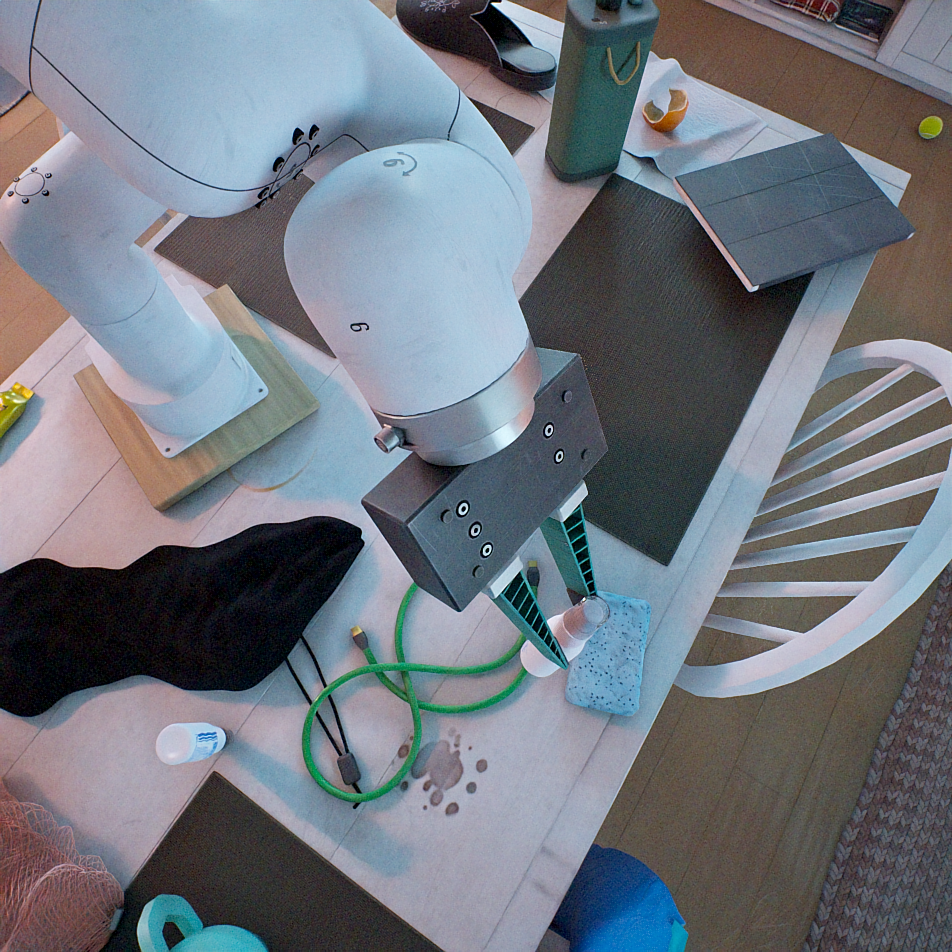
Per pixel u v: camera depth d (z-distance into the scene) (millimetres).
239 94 186
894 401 1549
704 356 710
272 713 565
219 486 646
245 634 556
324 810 536
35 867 510
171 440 638
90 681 561
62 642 554
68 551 617
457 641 591
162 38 174
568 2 634
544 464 305
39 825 526
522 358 247
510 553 306
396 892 513
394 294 206
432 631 594
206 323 609
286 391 666
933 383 1571
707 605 606
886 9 2025
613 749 557
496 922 506
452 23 860
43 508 634
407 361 224
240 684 553
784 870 1164
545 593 609
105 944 492
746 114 858
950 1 1726
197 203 206
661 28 2080
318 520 607
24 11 172
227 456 637
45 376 691
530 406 274
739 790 1217
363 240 198
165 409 585
